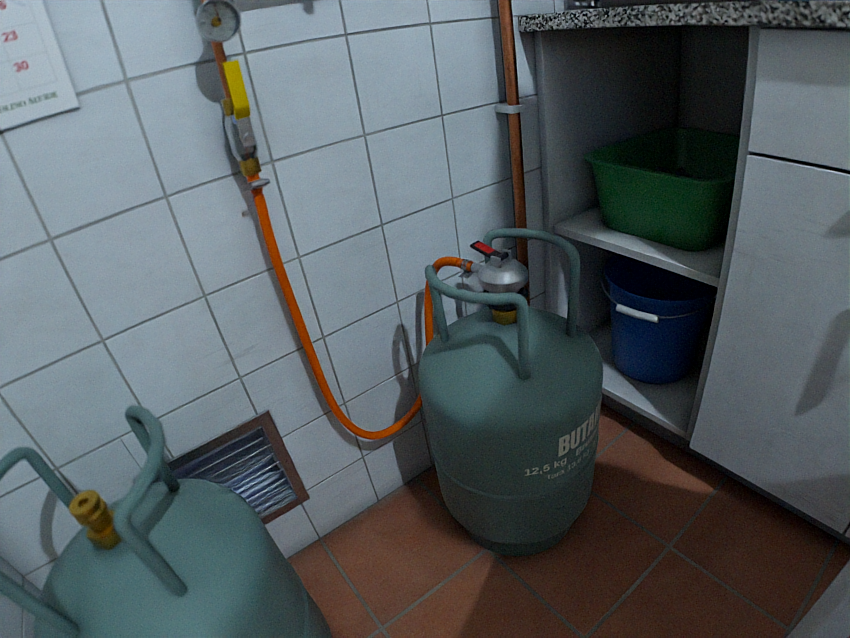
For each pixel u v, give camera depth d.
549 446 0.674
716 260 0.814
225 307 0.668
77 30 0.436
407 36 0.687
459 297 0.606
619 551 0.848
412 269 0.858
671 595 0.756
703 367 0.844
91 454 0.606
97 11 0.440
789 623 0.669
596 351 0.741
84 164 0.491
